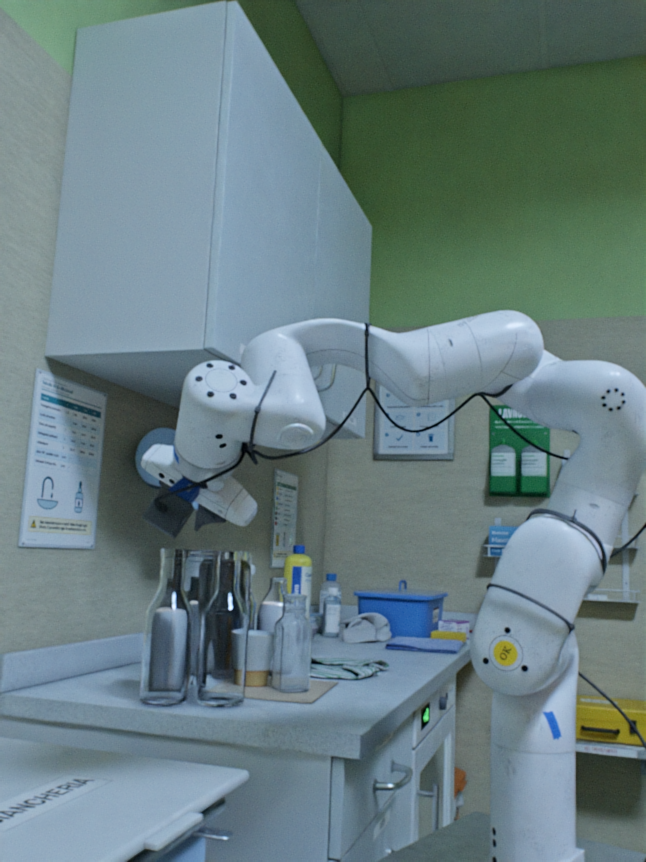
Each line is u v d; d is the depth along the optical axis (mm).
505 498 2784
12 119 1323
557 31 2783
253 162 1469
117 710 1200
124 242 1386
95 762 1030
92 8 1550
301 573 2332
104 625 1572
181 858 913
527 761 871
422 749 1633
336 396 1974
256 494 2329
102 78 1459
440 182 3050
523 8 2675
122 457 1639
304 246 1746
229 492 933
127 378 1559
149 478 1602
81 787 920
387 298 3040
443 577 2805
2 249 1298
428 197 3055
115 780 953
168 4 1843
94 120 1449
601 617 2628
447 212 3022
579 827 2549
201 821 921
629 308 2762
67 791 903
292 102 1677
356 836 1149
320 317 1853
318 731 1103
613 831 2518
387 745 1342
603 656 2608
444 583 2801
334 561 2935
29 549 1357
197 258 1336
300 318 1717
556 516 844
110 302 1375
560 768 871
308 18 2766
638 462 878
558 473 2743
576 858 869
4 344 1301
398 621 2395
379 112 3177
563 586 817
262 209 1510
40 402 1383
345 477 2974
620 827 2513
